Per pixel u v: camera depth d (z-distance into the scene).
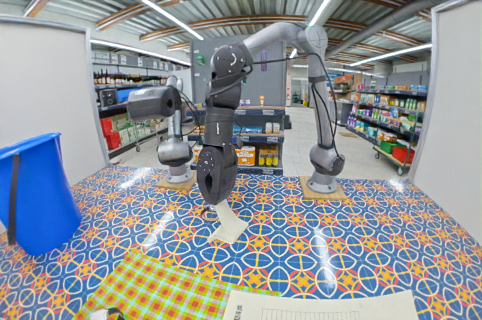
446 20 0.256
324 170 0.488
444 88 0.351
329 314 0.197
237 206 0.481
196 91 2.137
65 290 0.185
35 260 0.212
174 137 0.581
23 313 0.104
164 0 2.807
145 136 3.910
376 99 3.562
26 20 0.214
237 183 0.604
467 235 0.246
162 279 0.259
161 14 3.947
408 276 0.219
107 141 2.850
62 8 1.926
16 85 0.268
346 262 0.286
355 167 2.385
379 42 5.187
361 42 5.748
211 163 0.346
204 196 0.378
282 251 0.331
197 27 4.771
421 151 0.494
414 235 0.308
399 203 0.438
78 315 0.154
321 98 0.375
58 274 0.208
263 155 2.047
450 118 0.345
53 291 0.172
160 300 0.220
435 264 0.218
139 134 3.653
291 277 0.272
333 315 0.194
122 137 3.135
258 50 0.328
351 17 3.815
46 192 0.251
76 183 0.577
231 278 0.275
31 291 0.148
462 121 0.297
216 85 0.313
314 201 0.491
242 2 3.793
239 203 0.495
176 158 0.567
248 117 2.196
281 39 0.338
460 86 0.283
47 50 0.346
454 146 0.336
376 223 0.375
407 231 0.326
